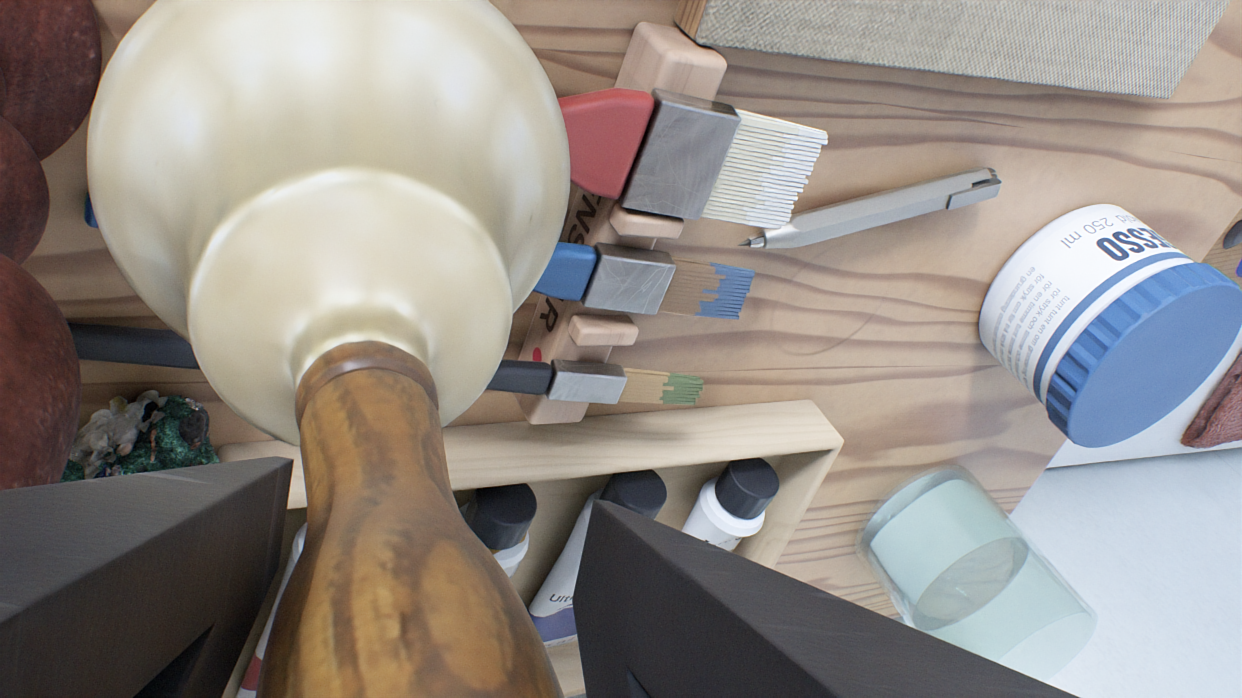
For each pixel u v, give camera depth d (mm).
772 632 60
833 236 417
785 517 515
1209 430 1006
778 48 336
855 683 53
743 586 70
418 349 134
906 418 552
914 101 404
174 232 157
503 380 364
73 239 296
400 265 137
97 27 257
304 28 160
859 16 342
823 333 474
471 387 153
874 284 467
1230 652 848
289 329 135
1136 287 453
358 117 149
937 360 529
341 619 82
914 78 396
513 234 175
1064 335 469
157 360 319
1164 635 836
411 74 161
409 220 138
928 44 363
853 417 530
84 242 298
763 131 329
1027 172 462
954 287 495
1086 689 753
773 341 462
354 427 112
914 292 484
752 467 478
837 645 59
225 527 73
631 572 82
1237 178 540
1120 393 479
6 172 199
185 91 160
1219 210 553
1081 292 467
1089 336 458
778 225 356
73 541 54
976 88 414
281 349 136
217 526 71
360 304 133
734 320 442
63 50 253
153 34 163
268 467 85
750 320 446
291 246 134
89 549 54
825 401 510
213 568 72
